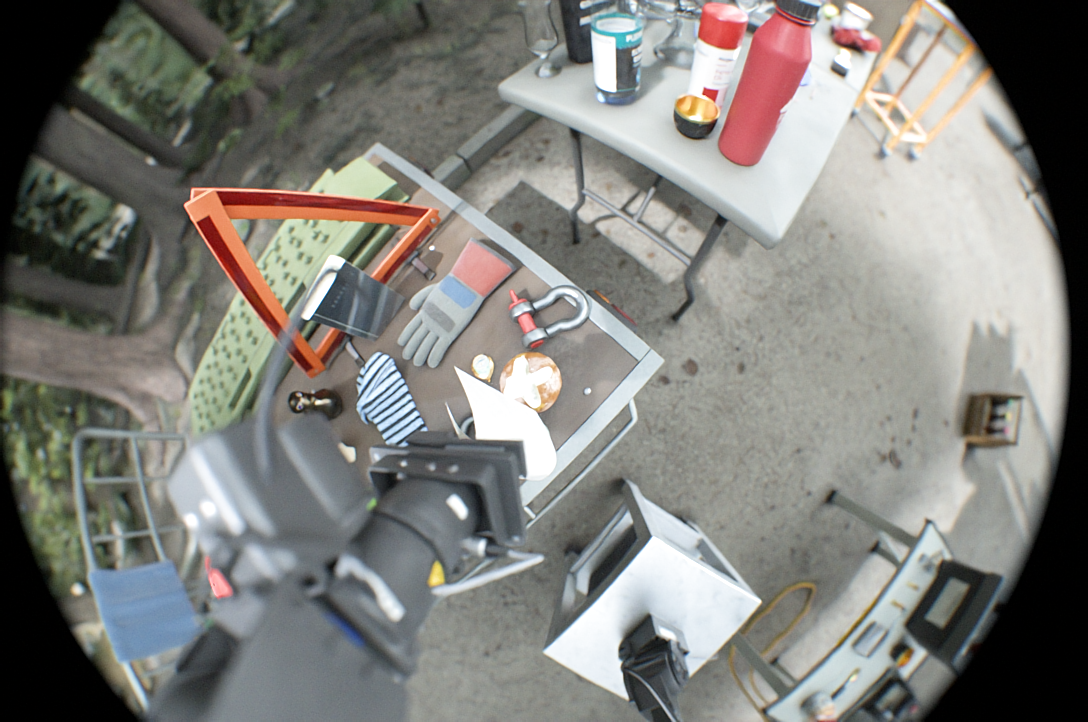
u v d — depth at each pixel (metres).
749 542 0.835
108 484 1.727
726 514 0.881
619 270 1.139
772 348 0.956
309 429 0.104
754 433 0.916
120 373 1.291
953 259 0.741
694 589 0.434
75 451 0.285
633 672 0.298
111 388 1.235
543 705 0.823
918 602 0.282
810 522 0.788
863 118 0.994
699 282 1.064
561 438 0.465
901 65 0.945
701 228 1.101
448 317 0.512
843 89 0.337
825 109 0.340
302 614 0.053
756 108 0.259
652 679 0.278
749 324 0.992
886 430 0.764
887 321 0.835
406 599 0.095
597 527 0.971
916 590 0.279
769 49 0.185
